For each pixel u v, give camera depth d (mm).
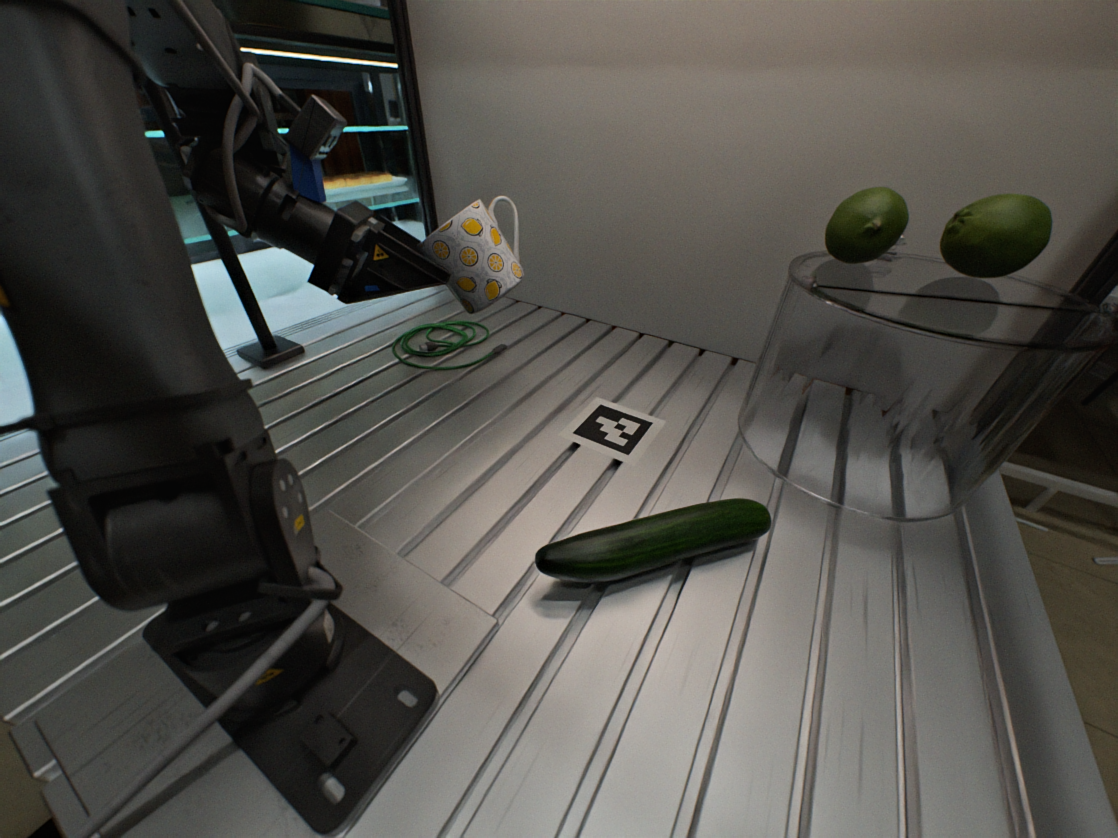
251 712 223
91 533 161
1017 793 228
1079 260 394
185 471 168
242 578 191
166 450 164
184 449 166
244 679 191
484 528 355
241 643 205
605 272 650
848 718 250
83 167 144
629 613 299
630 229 596
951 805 220
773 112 452
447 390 523
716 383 555
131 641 281
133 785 182
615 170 566
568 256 669
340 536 333
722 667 283
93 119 145
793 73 429
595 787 231
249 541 180
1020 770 233
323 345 609
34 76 135
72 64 140
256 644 209
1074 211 380
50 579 309
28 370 151
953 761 235
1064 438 1979
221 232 480
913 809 222
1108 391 2338
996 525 373
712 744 248
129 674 250
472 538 347
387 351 600
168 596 181
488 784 231
